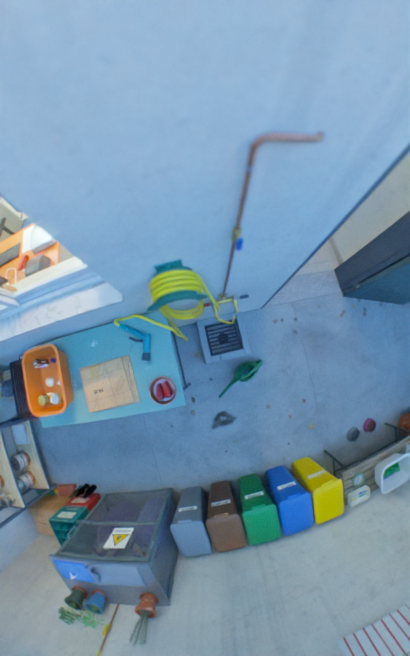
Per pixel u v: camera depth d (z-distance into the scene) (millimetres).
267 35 109
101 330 1138
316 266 1946
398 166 890
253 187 417
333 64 137
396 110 188
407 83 129
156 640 504
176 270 706
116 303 860
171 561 1102
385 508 1084
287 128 263
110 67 125
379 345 1860
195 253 679
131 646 449
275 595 738
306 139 269
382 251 1259
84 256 515
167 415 1785
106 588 759
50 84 115
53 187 273
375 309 1902
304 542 1103
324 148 307
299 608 606
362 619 403
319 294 1911
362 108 203
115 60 118
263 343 1857
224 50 130
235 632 540
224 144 290
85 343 1130
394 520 934
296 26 92
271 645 427
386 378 1823
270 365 1837
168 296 711
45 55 79
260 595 763
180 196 405
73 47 85
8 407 1668
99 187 316
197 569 1062
